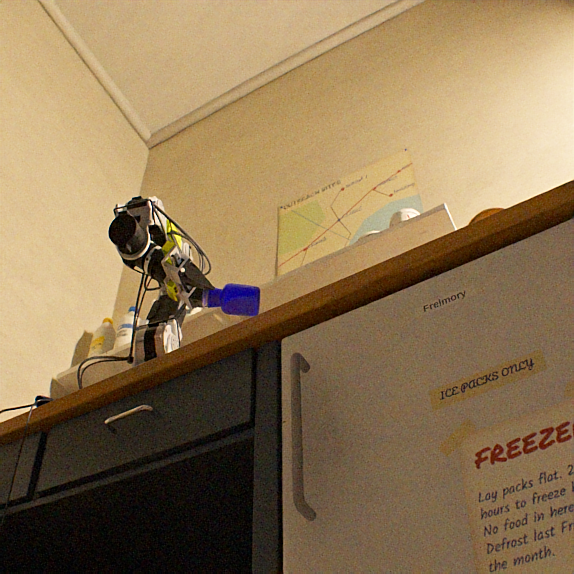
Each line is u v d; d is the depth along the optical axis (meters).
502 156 1.925
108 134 2.910
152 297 2.422
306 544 0.790
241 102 3.020
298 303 1.047
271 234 2.278
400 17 2.760
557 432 0.710
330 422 0.886
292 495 0.845
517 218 0.917
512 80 2.116
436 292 0.928
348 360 0.937
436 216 1.636
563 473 0.678
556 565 0.623
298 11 2.815
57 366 2.112
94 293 2.434
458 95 2.216
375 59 2.645
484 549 0.673
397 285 0.995
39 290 2.154
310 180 2.355
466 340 0.852
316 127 2.552
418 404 0.832
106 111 2.959
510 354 0.804
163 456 1.046
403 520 0.745
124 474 1.065
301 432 0.855
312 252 2.104
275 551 0.829
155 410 1.076
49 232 2.304
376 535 0.750
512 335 0.819
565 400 0.728
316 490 0.831
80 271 2.399
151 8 2.794
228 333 1.090
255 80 2.992
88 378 2.049
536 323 0.811
